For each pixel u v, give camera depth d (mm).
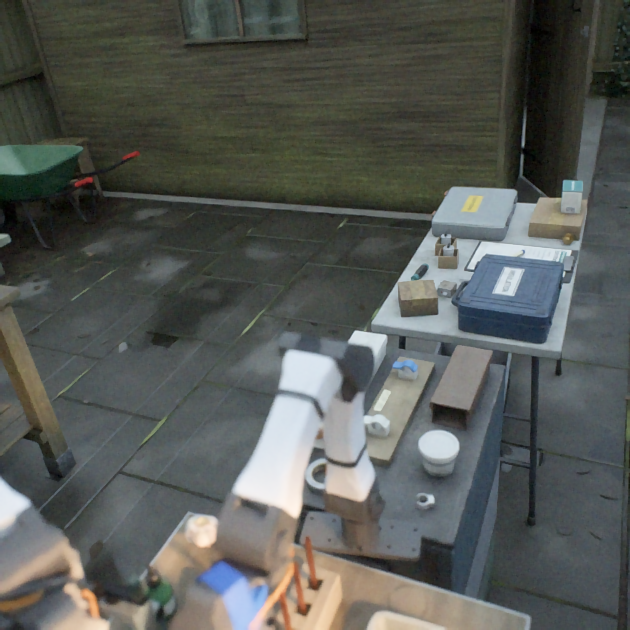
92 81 4886
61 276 4074
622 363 2750
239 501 699
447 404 1313
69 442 2672
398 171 4242
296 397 734
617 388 2614
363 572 1006
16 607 596
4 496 632
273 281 3723
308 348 806
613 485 2188
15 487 2475
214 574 645
